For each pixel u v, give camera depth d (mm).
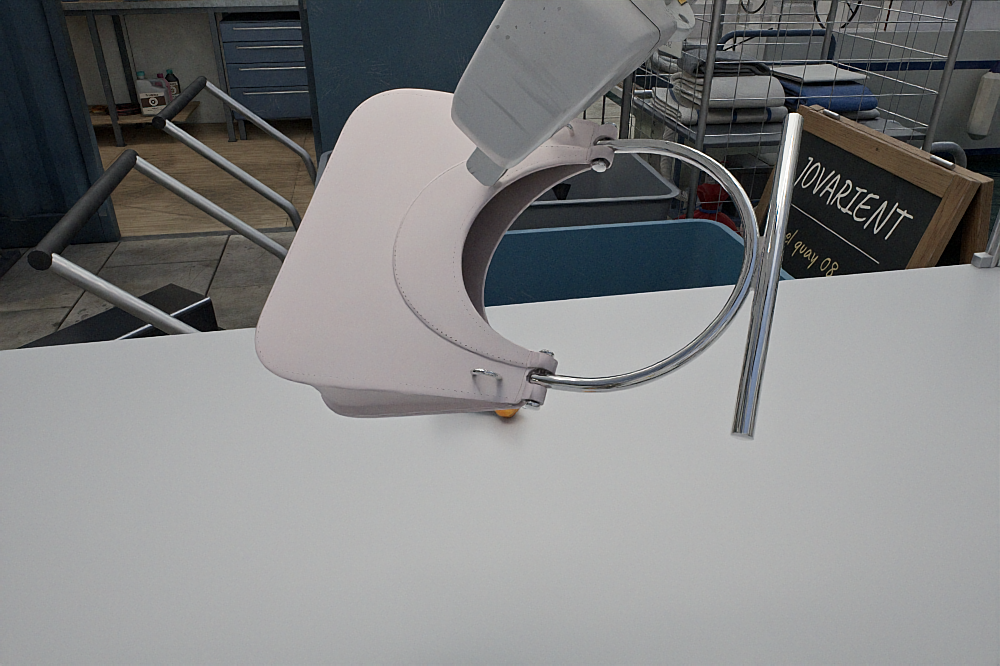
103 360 833
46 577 555
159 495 637
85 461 676
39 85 3069
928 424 732
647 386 791
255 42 4737
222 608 532
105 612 528
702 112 1843
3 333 2667
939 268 1068
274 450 693
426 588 550
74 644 504
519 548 585
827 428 726
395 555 578
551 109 276
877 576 560
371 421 734
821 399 771
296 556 577
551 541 592
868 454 691
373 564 570
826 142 1707
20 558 572
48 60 3040
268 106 4942
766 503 632
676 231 1722
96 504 626
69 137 3199
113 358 837
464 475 663
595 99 362
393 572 563
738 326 910
